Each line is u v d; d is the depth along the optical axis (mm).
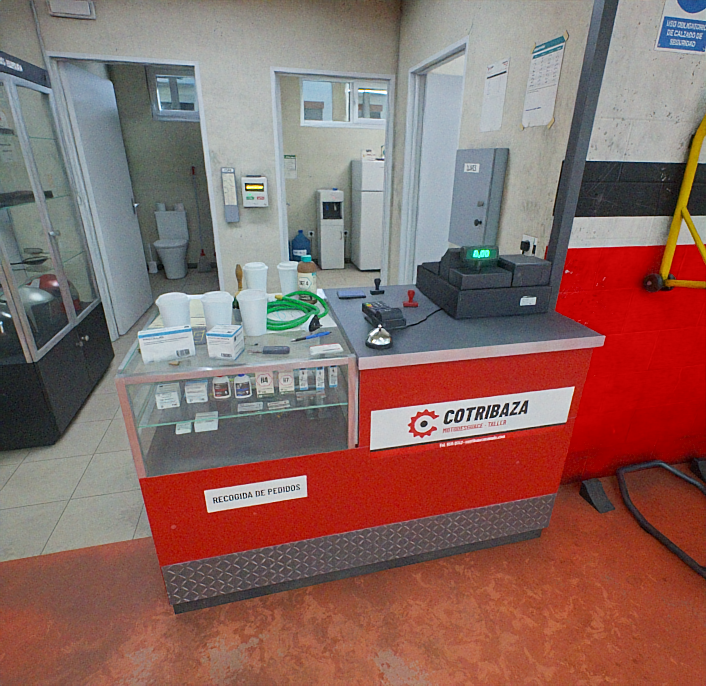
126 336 3650
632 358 1851
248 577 1418
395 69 3280
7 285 1921
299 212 5968
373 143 5854
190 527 1283
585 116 1374
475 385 1340
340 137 5723
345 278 5571
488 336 1325
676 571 1637
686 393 2028
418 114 3175
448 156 3298
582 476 2078
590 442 1996
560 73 1594
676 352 1903
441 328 1381
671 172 1537
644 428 2052
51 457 2178
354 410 1264
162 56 2901
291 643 1366
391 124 3427
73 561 1625
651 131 1455
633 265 1657
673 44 1355
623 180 1501
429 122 3172
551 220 1558
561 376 1414
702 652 1366
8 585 1529
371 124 5805
